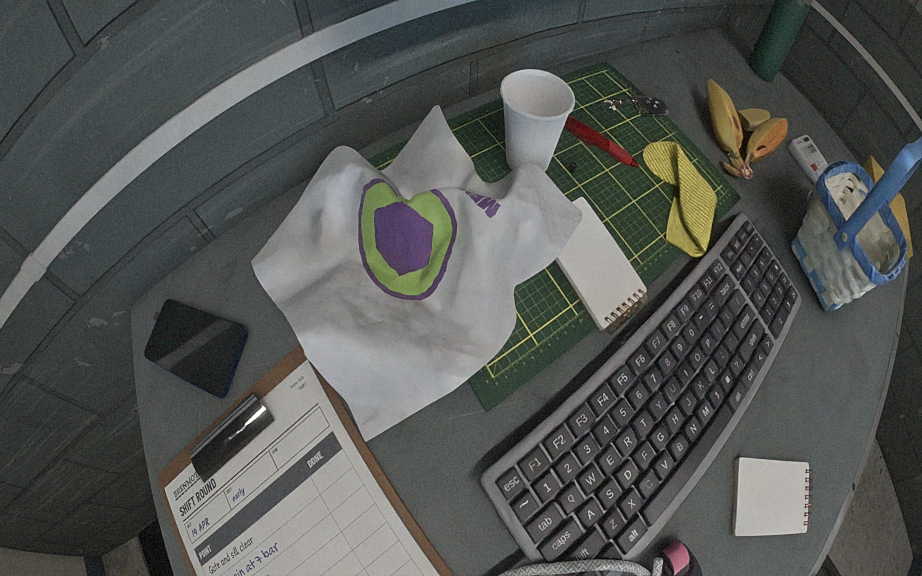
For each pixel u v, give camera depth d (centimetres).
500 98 46.5
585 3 43.5
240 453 28.0
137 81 20.5
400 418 29.9
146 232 30.8
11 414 24.6
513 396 30.9
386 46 34.7
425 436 29.5
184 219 33.5
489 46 42.0
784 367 30.9
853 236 24.7
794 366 30.9
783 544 23.3
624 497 25.4
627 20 50.2
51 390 30.1
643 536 24.4
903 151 15.5
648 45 56.0
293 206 39.6
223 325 32.7
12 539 33.2
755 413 29.2
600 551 24.1
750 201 40.6
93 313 30.7
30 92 12.4
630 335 33.0
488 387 30.9
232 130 30.8
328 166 35.3
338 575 24.3
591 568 22.3
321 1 27.0
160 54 20.6
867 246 31.1
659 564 22.8
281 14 25.7
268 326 33.5
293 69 30.1
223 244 37.7
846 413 27.8
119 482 56.0
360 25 30.8
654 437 26.9
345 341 28.8
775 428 28.3
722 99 42.4
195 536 24.4
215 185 33.7
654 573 22.8
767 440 27.9
